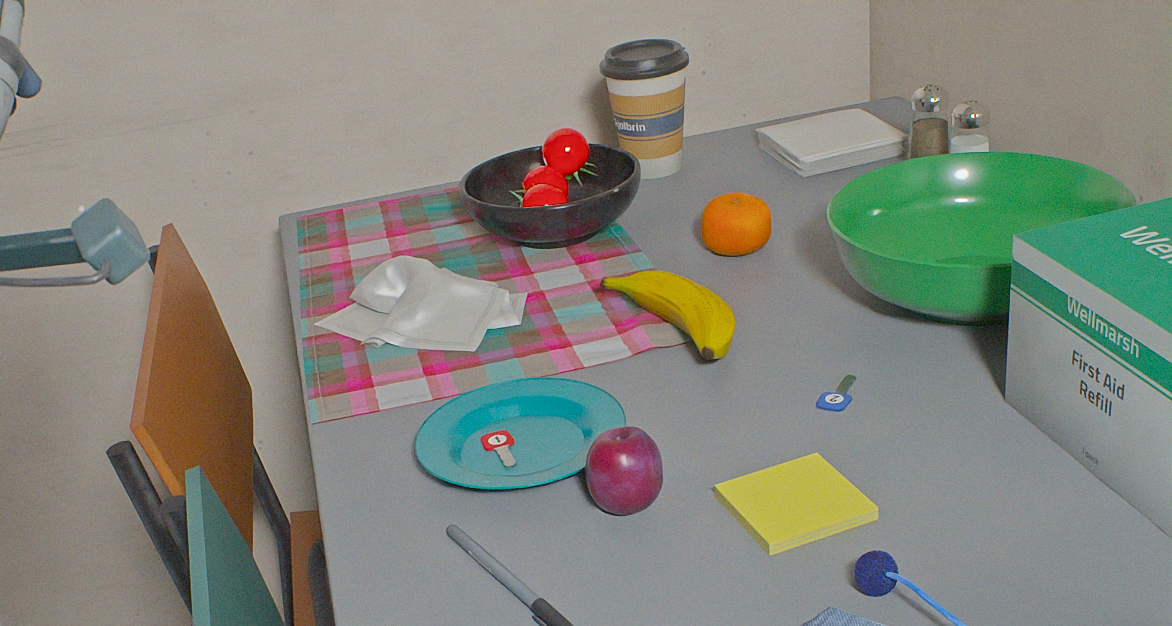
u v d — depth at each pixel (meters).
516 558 0.879
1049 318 0.888
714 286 1.186
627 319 1.146
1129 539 0.822
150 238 1.535
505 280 1.246
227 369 1.335
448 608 0.843
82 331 1.569
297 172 1.536
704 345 1.036
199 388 1.182
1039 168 1.149
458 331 1.154
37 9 1.397
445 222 1.383
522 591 0.835
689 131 1.615
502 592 0.851
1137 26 1.100
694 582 0.836
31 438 1.617
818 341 1.079
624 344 1.110
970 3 1.357
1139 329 0.798
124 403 1.622
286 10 1.451
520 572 0.866
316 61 1.483
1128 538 0.823
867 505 0.868
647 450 0.883
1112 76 1.148
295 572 1.416
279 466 1.707
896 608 0.793
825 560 0.840
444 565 0.882
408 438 1.026
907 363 1.033
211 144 1.500
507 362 1.109
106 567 1.721
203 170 1.512
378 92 1.513
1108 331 0.829
